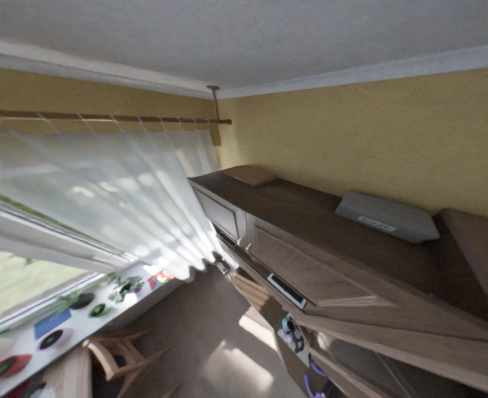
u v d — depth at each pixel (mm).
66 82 365
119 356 908
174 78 415
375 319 276
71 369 728
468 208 320
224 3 144
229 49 236
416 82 267
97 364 876
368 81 306
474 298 187
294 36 194
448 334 181
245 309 1445
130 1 146
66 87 369
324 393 773
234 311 1427
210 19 167
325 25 171
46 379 698
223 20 168
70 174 382
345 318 370
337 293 317
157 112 535
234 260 1187
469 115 251
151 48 242
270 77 374
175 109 572
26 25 191
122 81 425
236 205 417
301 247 301
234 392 1001
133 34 203
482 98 234
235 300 1515
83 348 795
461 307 192
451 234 281
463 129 263
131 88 453
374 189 427
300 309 674
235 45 223
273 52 241
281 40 205
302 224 360
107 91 421
